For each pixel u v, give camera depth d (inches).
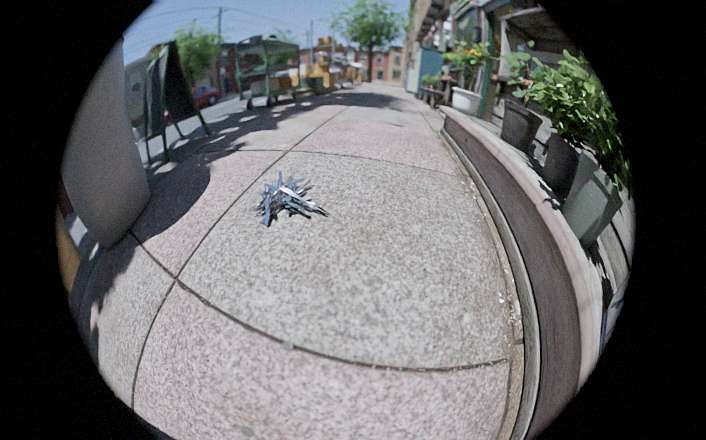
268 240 15.17
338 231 16.16
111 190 9.30
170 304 9.28
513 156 13.56
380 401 6.60
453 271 13.05
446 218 17.68
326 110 56.35
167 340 6.95
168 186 22.73
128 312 6.61
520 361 6.05
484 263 13.38
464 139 28.16
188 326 8.51
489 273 12.57
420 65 97.63
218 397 5.34
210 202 19.03
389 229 16.43
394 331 9.97
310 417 5.72
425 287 12.20
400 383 7.39
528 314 8.05
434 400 6.12
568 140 6.04
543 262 8.39
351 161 26.06
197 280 11.52
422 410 5.74
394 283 12.55
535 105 15.47
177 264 12.26
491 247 14.62
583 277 2.97
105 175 7.47
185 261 12.72
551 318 5.43
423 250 14.70
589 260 3.27
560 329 3.95
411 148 31.44
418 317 10.56
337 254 14.39
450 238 15.65
